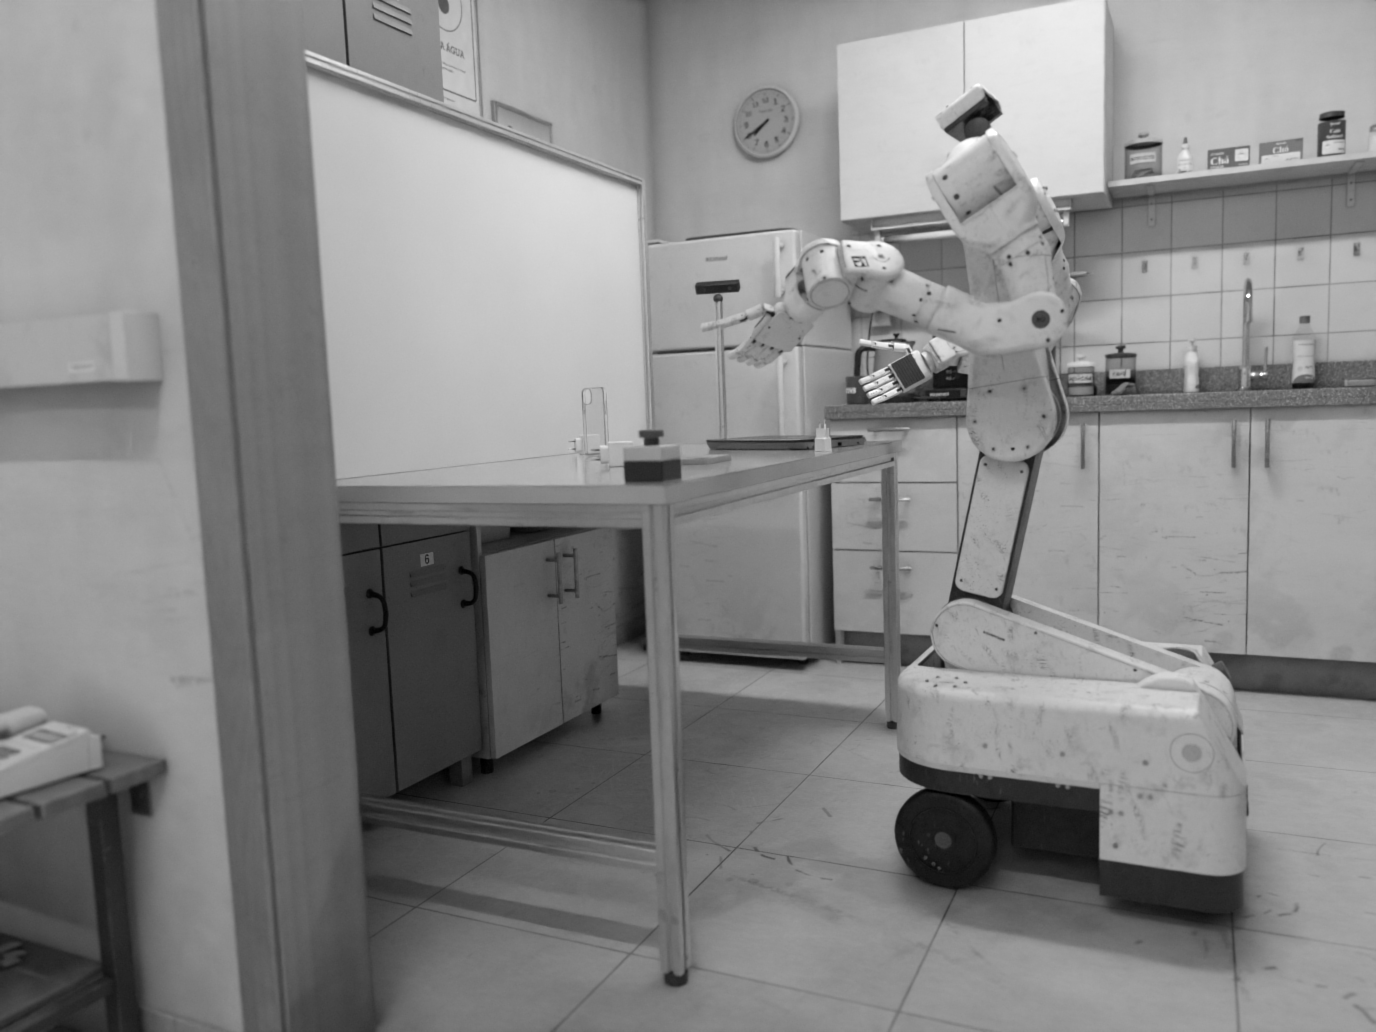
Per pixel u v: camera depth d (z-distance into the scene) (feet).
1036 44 10.766
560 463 7.492
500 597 8.580
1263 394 9.697
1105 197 10.954
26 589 5.053
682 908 5.437
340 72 6.450
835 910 6.175
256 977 4.599
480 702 8.554
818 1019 5.096
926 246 12.534
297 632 4.613
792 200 13.194
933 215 11.514
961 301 5.821
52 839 5.184
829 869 6.716
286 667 4.560
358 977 4.978
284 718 4.554
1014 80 10.893
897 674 9.430
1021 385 6.287
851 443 8.518
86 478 4.776
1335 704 9.747
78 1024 5.217
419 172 7.222
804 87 12.971
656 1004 5.274
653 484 5.176
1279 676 10.161
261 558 4.431
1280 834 6.989
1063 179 10.798
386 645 7.508
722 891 6.468
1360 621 9.629
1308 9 10.673
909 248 12.622
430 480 6.124
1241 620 10.048
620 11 13.144
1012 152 5.879
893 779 8.253
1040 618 6.925
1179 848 5.712
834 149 12.896
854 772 8.439
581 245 9.163
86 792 4.389
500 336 8.097
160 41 4.227
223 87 4.229
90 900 5.108
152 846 4.863
